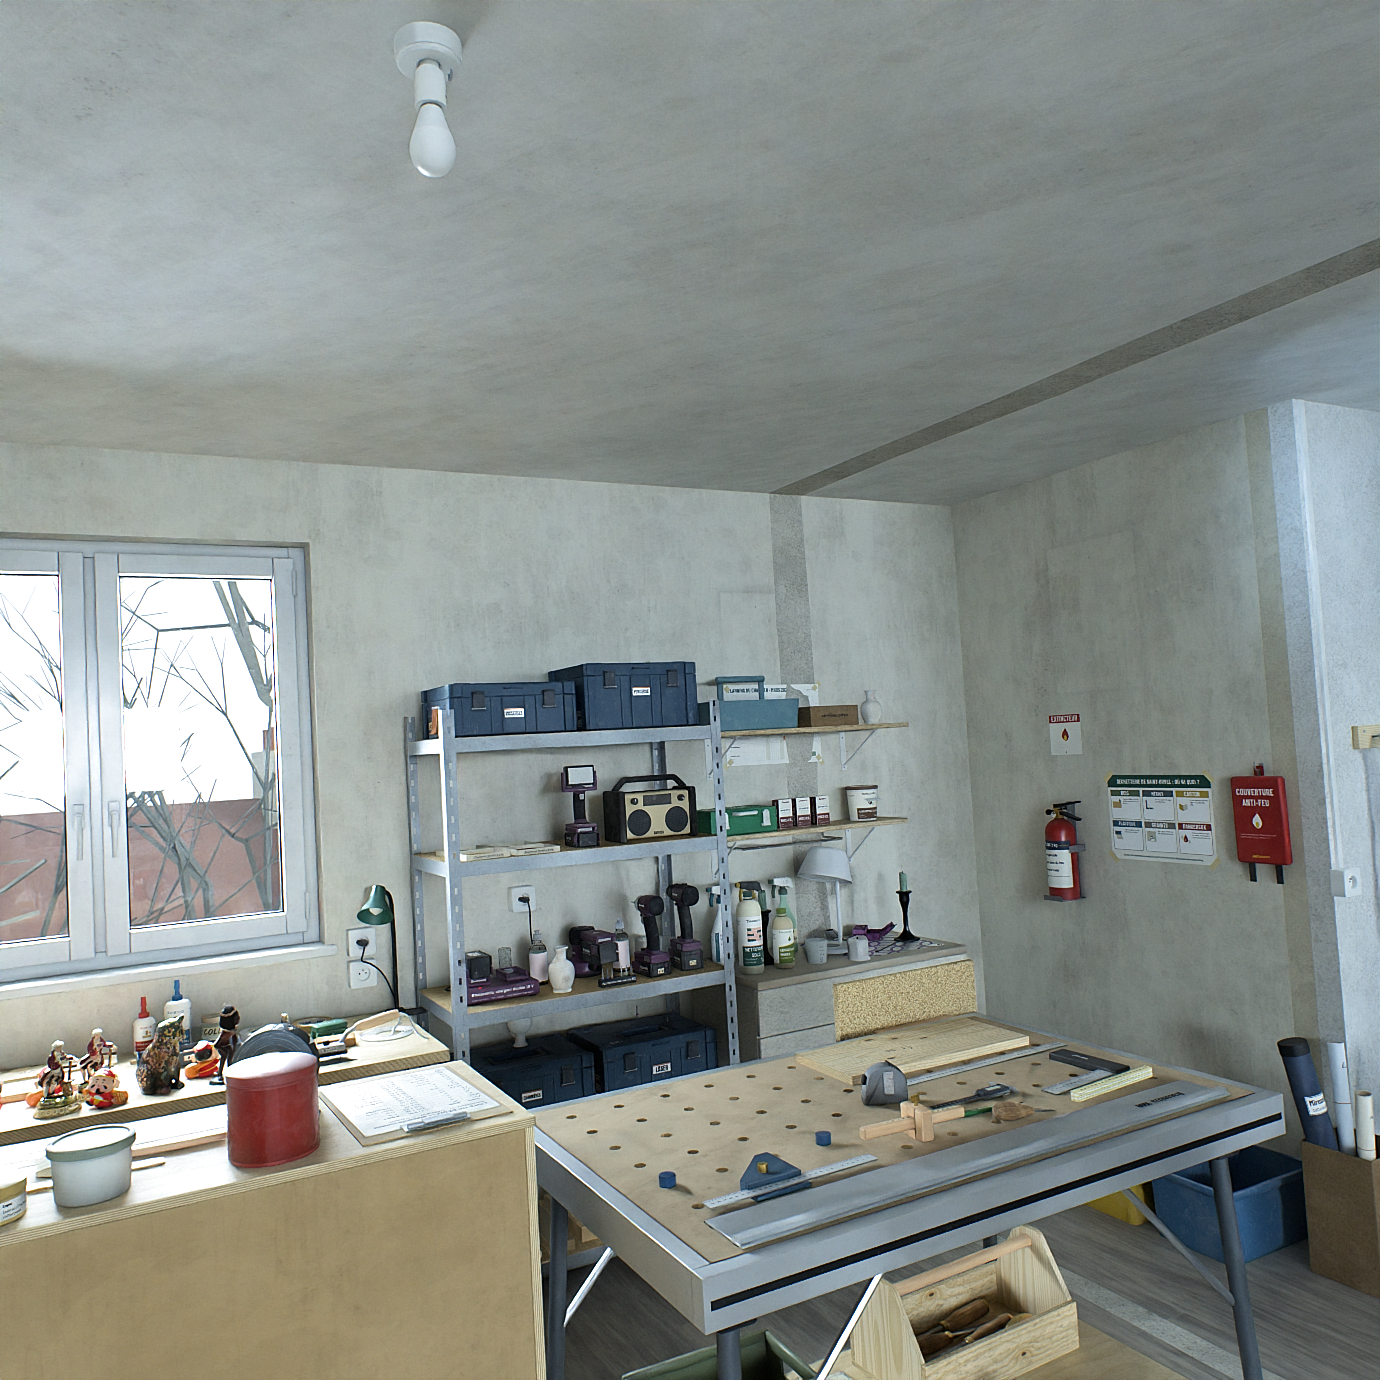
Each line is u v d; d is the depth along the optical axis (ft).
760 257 7.092
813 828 13.067
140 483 10.542
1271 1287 9.937
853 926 14.079
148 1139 5.516
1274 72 5.359
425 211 6.250
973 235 6.949
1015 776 14.423
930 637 15.007
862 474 13.188
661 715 11.608
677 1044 11.432
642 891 12.723
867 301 7.914
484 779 11.932
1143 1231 11.160
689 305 7.804
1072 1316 7.238
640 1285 10.632
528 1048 11.248
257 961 10.645
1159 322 8.668
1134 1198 6.062
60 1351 4.536
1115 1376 6.907
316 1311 5.007
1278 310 8.554
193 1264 4.786
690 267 7.182
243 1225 4.890
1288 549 11.076
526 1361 5.444
